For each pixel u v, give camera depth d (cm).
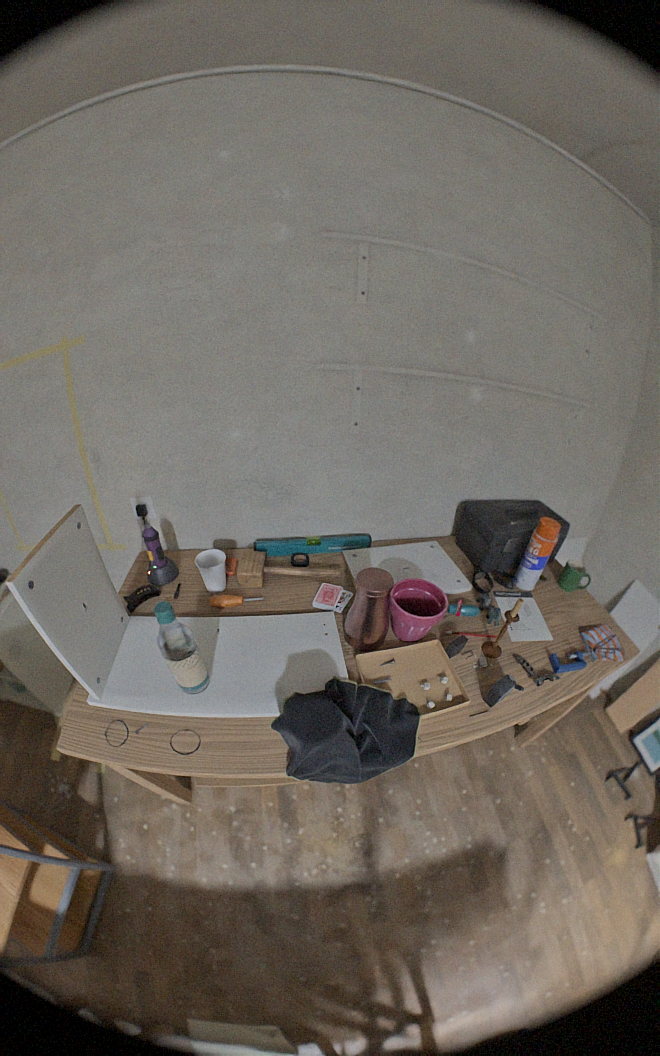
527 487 113.1
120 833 60.2
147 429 83.5
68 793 66.9
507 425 97.8
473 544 99.4
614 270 64.3
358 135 43.2
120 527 98.5
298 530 108.8
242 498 99.8
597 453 109.4
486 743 103.3
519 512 98.2
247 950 27.8
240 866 59.9
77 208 42.0
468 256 66.7
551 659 62.4
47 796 61.1
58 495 88.1
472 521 99.4
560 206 52.6
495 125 35.7
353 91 31.7
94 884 34.1
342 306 73.6
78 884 31.0
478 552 96.5
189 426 85.3
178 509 98.5
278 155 46.1
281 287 69.0
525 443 102.4
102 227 48.6
